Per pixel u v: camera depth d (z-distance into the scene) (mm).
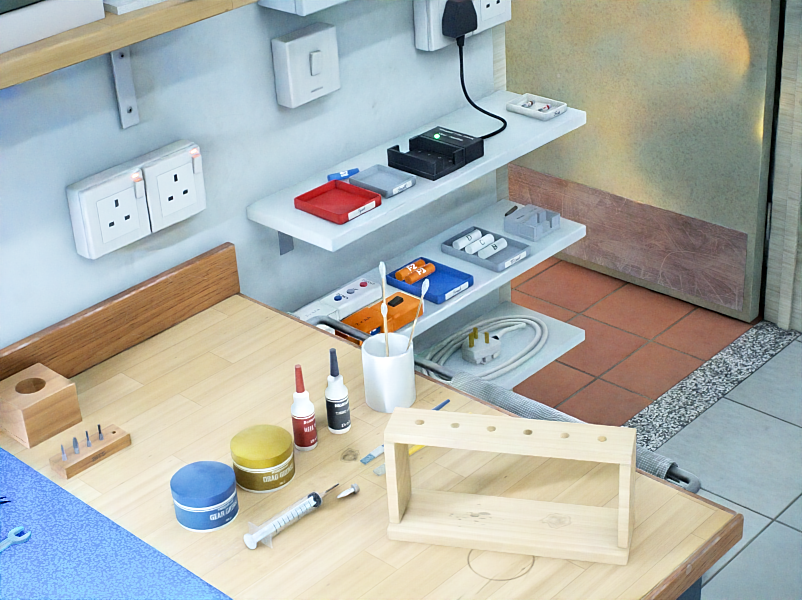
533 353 2143
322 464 1481
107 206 1607
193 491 1378
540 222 2118
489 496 1396
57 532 1400
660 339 3218
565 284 3470
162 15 1395
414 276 1974
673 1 3044
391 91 1952
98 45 1350
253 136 1788
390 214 1784
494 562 1327
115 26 1358
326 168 1903
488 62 2088
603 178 3372
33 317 1619
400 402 1553
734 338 3203
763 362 3105
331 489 1428
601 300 3393
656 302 3367
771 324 3246
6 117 1515
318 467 1476
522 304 3395
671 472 1472
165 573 1336
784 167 3070
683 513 1374
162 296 1727
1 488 1470
